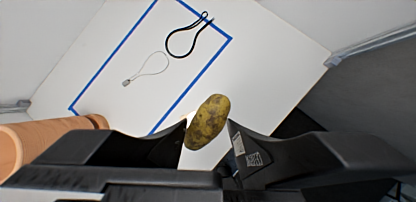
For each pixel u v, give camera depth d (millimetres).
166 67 427
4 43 352
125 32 456
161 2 445
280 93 381
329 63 352
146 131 426
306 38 380
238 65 401
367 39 284
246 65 398
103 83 456
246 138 78
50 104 479
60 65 483
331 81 609
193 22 427
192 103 412
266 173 56
